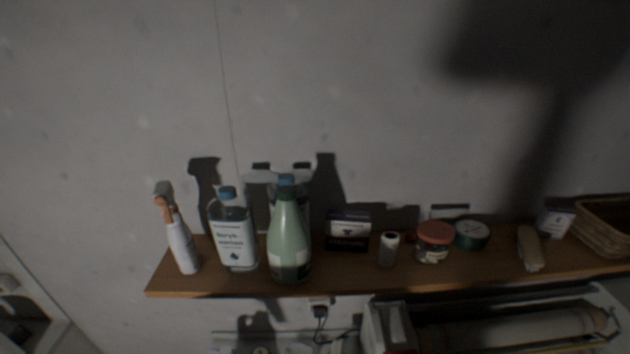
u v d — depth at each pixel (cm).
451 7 53.3
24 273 85.3
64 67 54.8
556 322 88.6
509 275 64.7
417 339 86.3
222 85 59.3
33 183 68.7
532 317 91.4
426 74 60.2
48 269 85.6
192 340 109.8
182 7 50.9
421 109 64.3
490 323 90.1
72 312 98.3
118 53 54.3
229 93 60.3
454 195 77.3
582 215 73.3
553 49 58.0
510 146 70.3
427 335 87.3
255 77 58.9
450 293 100.6
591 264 66.6
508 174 74.7
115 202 73.0
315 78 59.7
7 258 81.4
